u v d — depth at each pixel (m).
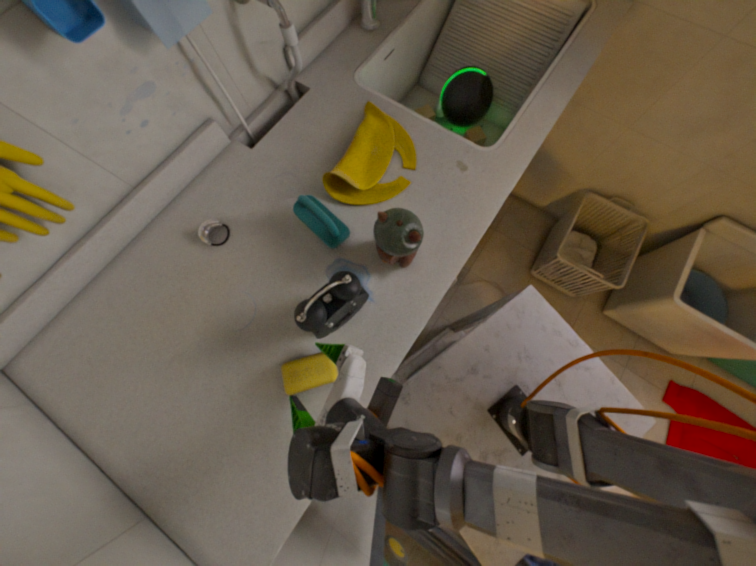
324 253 0.554
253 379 0.490
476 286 1.456
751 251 1.065
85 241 0.500
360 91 0.667
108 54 0.405
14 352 0.499
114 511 0.415
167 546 0.418
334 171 0.549
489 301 1.434
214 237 0.566
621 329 1.390
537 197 1.517
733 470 0.213
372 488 0.259
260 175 0.605
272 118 0.710
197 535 0.429
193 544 0.426
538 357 0.533
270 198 0.589
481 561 0.448
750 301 1.165
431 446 0.235
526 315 0.555
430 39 0.877
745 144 0.852
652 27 0.767
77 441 0.466
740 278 1.182
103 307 0.528
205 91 0.542
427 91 0.955
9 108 0.358
